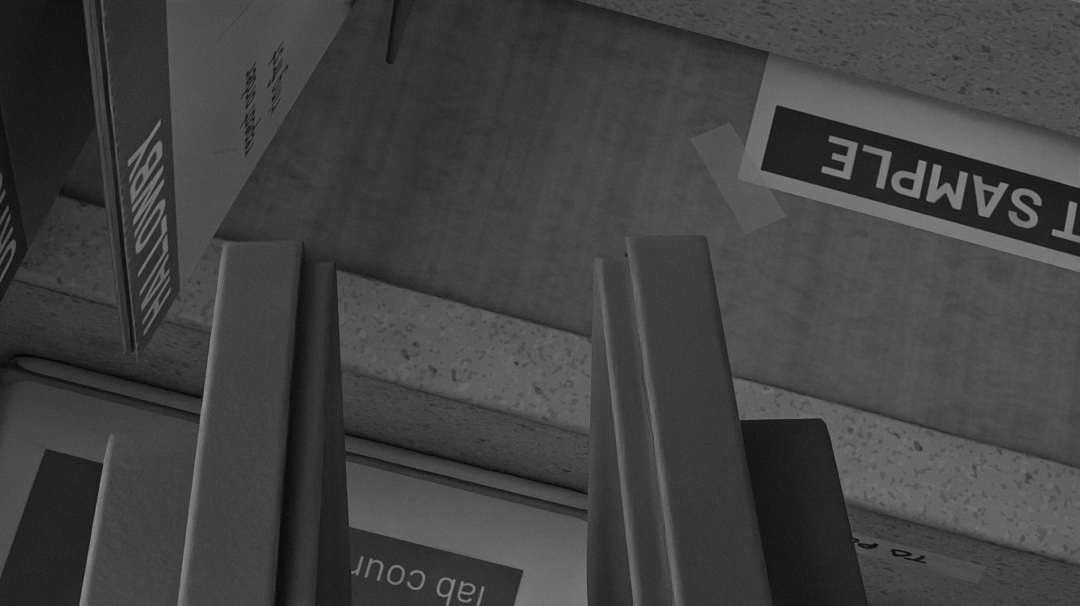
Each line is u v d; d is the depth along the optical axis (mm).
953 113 1009
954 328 971
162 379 975
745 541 128
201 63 702
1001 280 982
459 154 981
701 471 133
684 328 145
